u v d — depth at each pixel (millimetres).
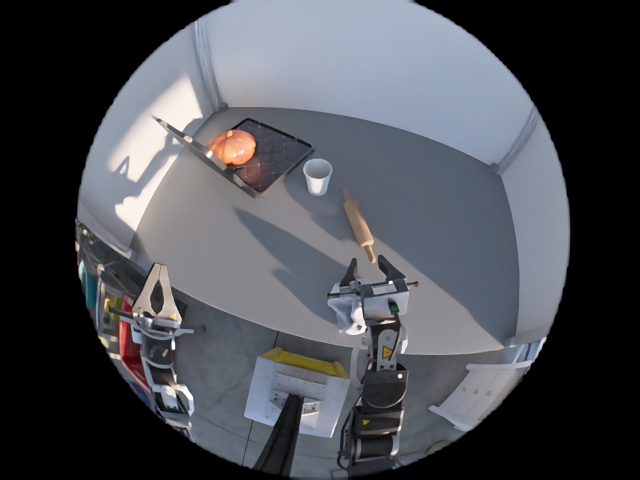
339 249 582
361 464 139
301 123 807
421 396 950
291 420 388
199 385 930
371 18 380
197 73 608
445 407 763
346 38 493
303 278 546
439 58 446
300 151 724
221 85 750
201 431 707
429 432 770
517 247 597
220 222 606
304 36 507
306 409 580
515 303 500
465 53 358
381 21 382
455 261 573
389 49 494
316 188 610
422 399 938
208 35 446
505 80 336
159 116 530
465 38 280
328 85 713
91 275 608
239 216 616
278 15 404
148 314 196
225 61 617
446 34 319
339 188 667
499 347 436
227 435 751
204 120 833
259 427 838
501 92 411
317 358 1090
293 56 601
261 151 723
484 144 699
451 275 554
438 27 305
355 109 797
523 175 568
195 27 339
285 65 645
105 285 674
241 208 628
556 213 330
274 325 491
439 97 608
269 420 557
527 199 545
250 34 490
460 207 660
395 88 648
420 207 650
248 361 1056
